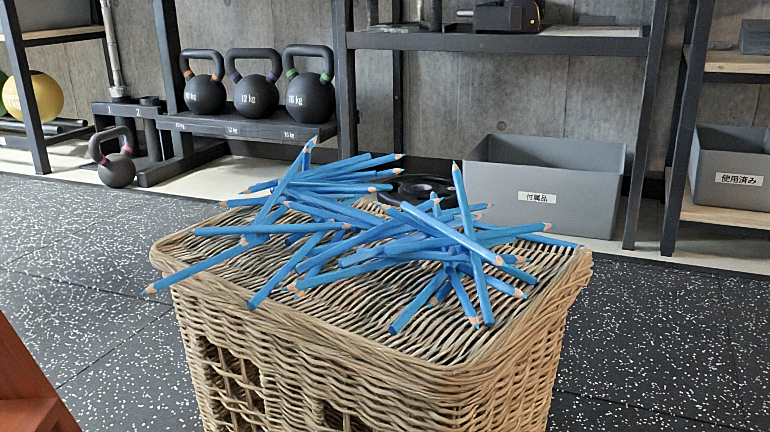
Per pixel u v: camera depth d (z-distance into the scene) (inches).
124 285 52.16
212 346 31.37
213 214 67.38
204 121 72.93
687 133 51.35
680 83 63.05
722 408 36.34
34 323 46.64
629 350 42.03
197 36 85.11
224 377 28.38
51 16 81.93
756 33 55.78
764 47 53.12
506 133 73.48
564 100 69.70
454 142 76.31
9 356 24.54
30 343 44.08
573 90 68.97
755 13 60.20
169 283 23.77
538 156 70.20
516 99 71.68
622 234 60.43
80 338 44.58
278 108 80.40
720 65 48.86
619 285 50.69
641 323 45.20
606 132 69.17
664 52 64.31
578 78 68.35
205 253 27.82
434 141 77.26
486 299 21.34
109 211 68.79
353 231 28.97
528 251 26.59
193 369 30.03
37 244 60.55
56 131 83.92
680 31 63.11
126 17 88.52
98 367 41.22
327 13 76.83
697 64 49.37
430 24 60.99
